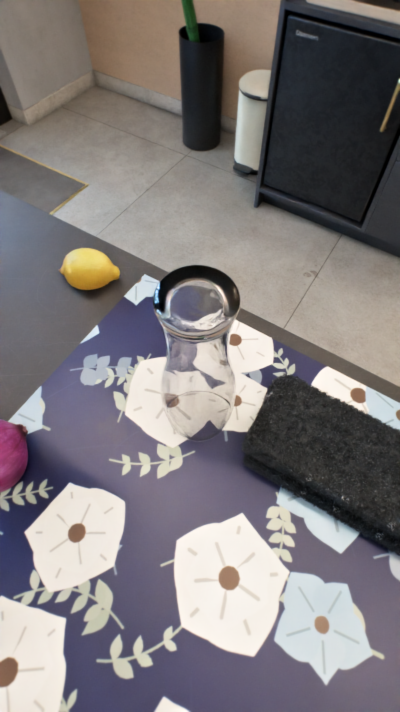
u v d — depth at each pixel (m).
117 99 2.324
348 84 1.274
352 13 1.162
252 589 0.350
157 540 0.368
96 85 2.405
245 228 1.765
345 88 1.287
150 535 0.370
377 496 0.342
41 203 1.812
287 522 0.380
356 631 0.336
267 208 1.841
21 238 0.571
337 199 1.590
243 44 1.806
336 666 0.324
